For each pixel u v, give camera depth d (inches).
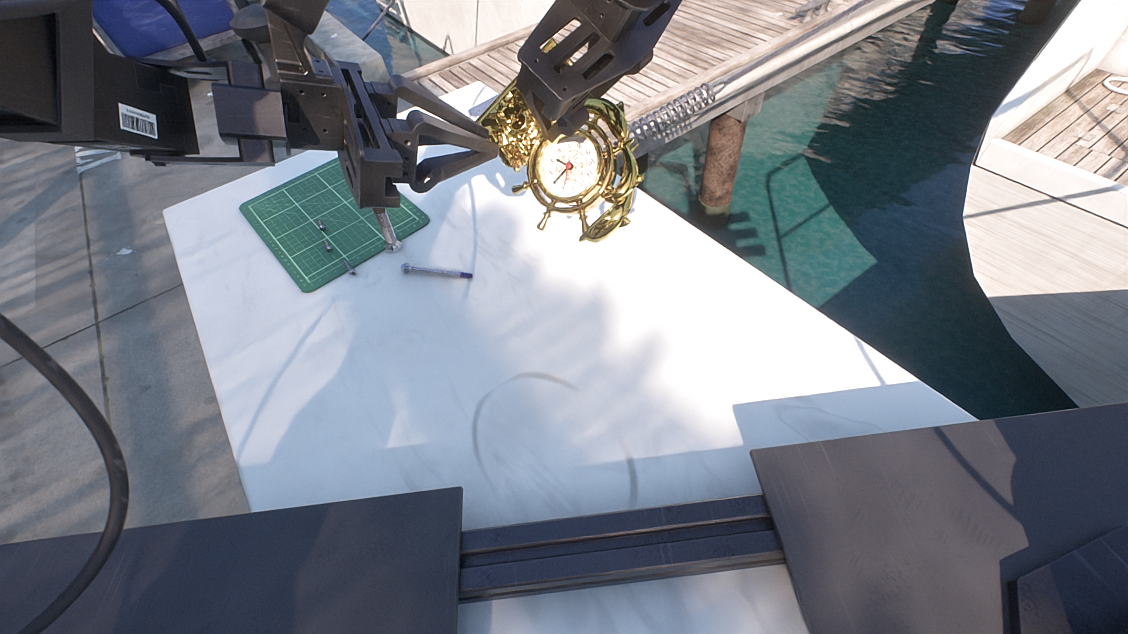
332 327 20.76
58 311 55.29
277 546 13.47
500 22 135.21
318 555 13.23
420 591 12.47
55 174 74.33
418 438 17.18
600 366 18.40
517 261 22.30
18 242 64.16
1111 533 11.66
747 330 18.85
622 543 13.25
